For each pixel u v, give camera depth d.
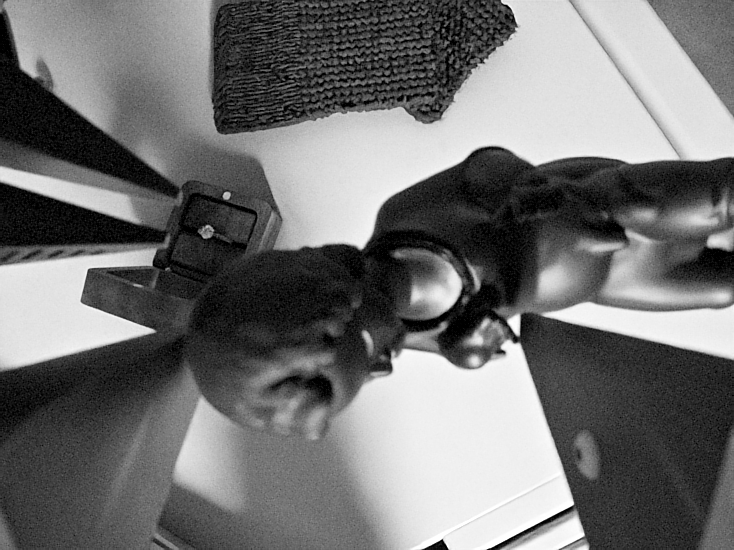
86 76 0.353
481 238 0.103
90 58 0.356
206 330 0.077
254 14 0.330
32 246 0.092
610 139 0.306
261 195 0.324
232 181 0.327
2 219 0.089
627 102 0.309
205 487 0.296
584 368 0.070
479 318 0.100
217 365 0.075
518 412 0.285
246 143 0.331
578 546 0.271
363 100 0.308
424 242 0.098
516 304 0.109
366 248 0.108
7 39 0.112
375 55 0.312
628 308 0.121
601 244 0.107
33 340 0.323
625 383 0.058
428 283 0.103
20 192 0.091
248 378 0.074
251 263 0.083
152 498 0.073
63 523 0.052
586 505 0.069
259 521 0.289
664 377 0.055
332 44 0.317
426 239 0.098
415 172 0.316
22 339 0.324
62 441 0.053
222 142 0.333
